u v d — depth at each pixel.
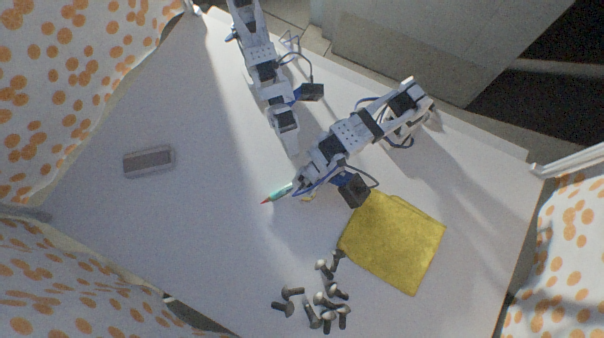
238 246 0.706
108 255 0.699
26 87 0.592
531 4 1.018
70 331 0.406
